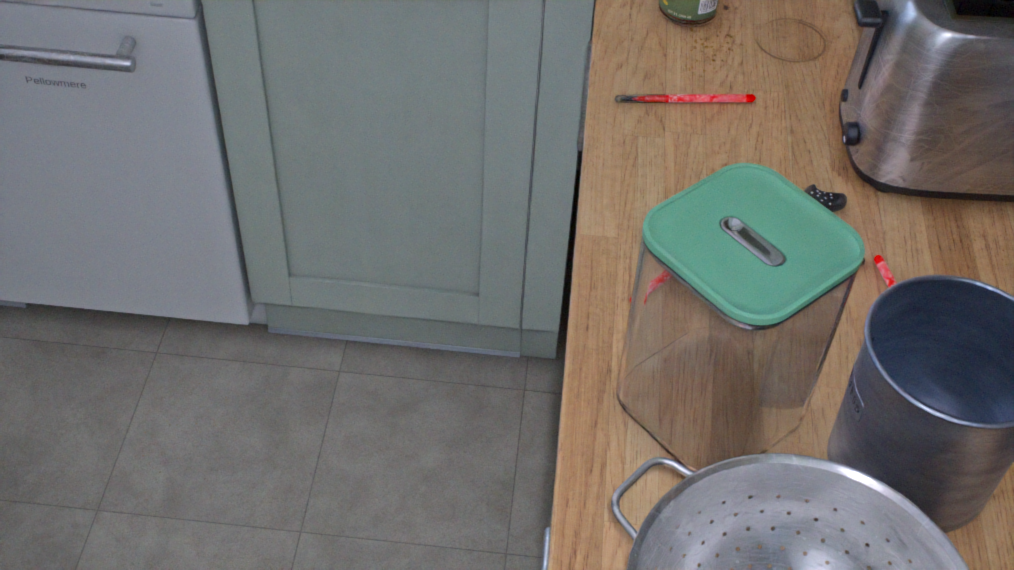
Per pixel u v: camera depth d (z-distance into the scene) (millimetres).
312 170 1872
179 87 1748
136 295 2092
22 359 2189
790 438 1014
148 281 2062
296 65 1728
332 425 2119
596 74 1330
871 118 1182
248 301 2100
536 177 1827
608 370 1055
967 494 916
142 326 2251
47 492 2007
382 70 1719
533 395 2179
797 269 871
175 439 2087
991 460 883
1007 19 1096
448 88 1731
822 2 1438
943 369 1003
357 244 1981
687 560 877
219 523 1981
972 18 1095
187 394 2151
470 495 2035
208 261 2011
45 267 2061
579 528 949
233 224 1954
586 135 1261
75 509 1988
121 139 1832
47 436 2081
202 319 2122
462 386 2187
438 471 2064
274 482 2037
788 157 1251
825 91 1325
